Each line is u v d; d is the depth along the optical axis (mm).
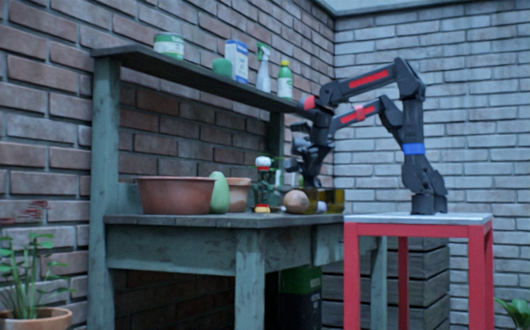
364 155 3576
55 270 1675
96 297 1748
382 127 3542
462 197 3326
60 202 1698
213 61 2217
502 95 3270
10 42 1554
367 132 3576
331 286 2959
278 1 2996
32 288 1382
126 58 1800
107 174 1767
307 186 2124
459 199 3332
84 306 1774
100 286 1744
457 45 3386
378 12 3581
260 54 2516
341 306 2931
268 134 2869
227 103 2532
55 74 1688
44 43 1655
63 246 1703
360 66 3623
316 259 1929
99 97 1787
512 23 3269
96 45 1840
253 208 2336
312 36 3388
